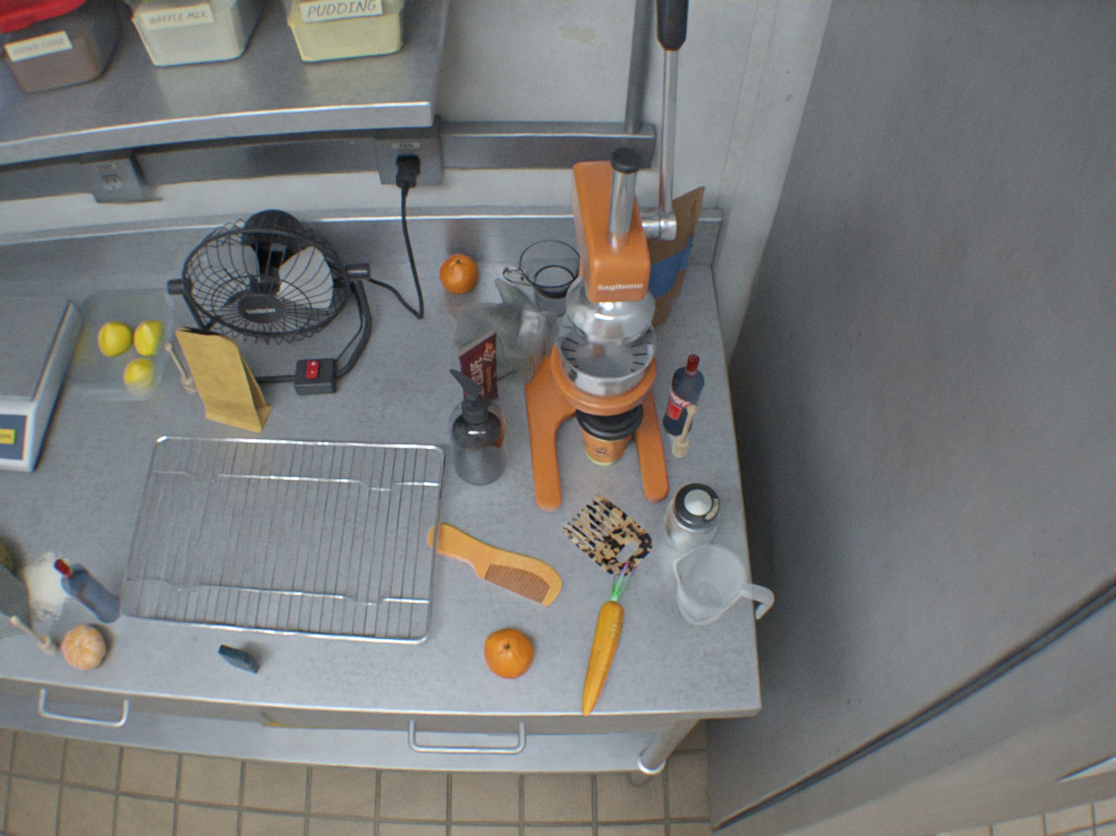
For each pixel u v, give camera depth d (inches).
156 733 63.90
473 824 69.95
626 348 40.99
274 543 44.42
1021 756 25.24
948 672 27.01
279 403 48.58
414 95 31.07
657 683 40.97
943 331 28.19
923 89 28.25
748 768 53.88
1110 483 18.33
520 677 41.14
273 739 64.14
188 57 32.17
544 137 44.81
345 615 42.58
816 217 41.94
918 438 30.46
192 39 31.31
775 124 45.01
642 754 63.83
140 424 47.88
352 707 40.28
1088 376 19.35
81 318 50.60
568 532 44.70
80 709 64.48
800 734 43.39
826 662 40.08
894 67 30.63
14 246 50.39
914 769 28.92
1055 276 20.76
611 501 45.72
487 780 71.82
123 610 42.35
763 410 53.32
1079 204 19.24
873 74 32.88
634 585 43.45
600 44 40.93
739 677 41.05
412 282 52.78
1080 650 19.17
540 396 47.62
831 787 37.82
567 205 50.80
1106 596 18.85
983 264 24.99
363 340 49.83
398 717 40.91
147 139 31.51
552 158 46.09
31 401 45.79
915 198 29.93
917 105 28.93
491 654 39.99
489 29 40.17
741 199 50.07
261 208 50.47
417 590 43.28
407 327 51.12
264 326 46.47
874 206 34.11
